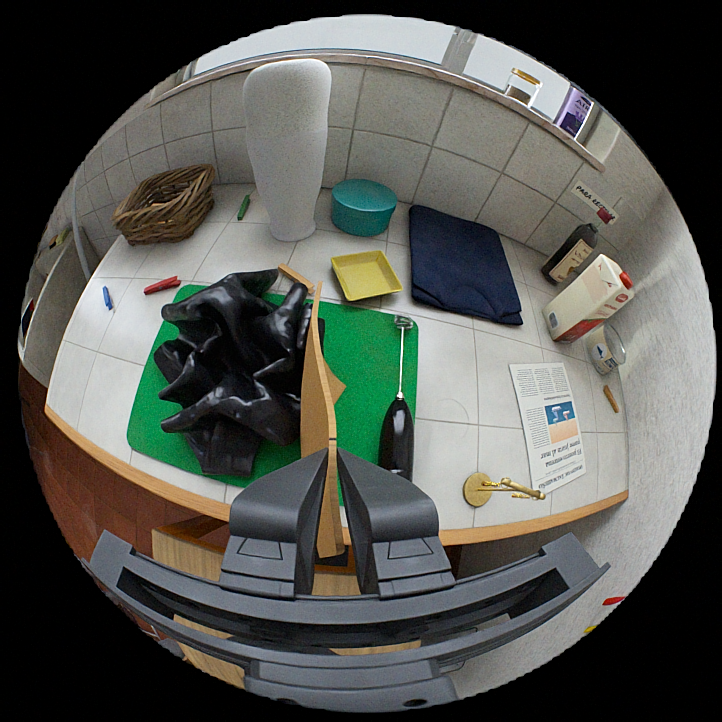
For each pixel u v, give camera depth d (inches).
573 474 12.44
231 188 17.64
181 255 14.07
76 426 8.26
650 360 13.31
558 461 12.65
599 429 14.31
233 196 17.16
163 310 9.85
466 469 11.86
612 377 16.79
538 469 12.27
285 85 5.84
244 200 16.25
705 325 4.91
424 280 15.24
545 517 11.17
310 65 5.31
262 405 8.85
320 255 15.57
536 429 13.24
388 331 13.96
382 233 17.36
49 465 22.90
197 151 13.97
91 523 24.55
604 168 9.59
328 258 15.57
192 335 11.47
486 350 14.85
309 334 7.75
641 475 11.67
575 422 13.96
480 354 14.65
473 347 14.75
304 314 10.37
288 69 5.10
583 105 5.13
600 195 12.61
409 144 14.53
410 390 12.86
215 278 13.74
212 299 9.07
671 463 8.19
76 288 20.04
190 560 10.45
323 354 12.24
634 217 12.09
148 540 29.62
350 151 15.59
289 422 9.51
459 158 14.84
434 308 15.35
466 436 12.55
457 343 14.65
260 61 6.74
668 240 8.58
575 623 8.07
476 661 16.53
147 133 9.66
